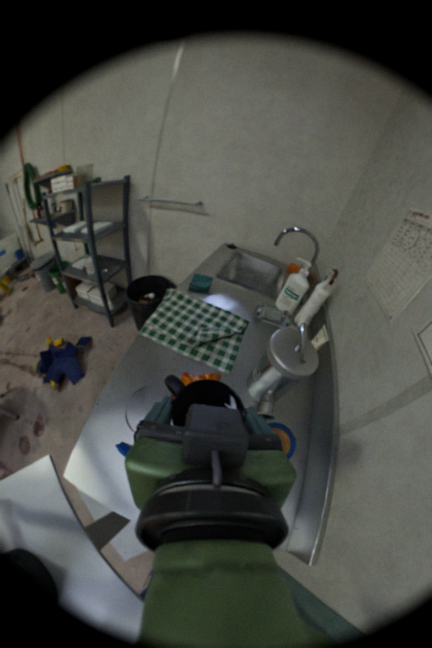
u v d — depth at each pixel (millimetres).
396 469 159
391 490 143
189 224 994
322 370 521
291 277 614
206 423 85
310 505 271
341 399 403
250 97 282
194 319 568
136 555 445
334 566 116
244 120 405
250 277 1078
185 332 528
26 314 1087
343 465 282
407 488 120
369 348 359
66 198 744
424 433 142
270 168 627
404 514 96
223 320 597
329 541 171
